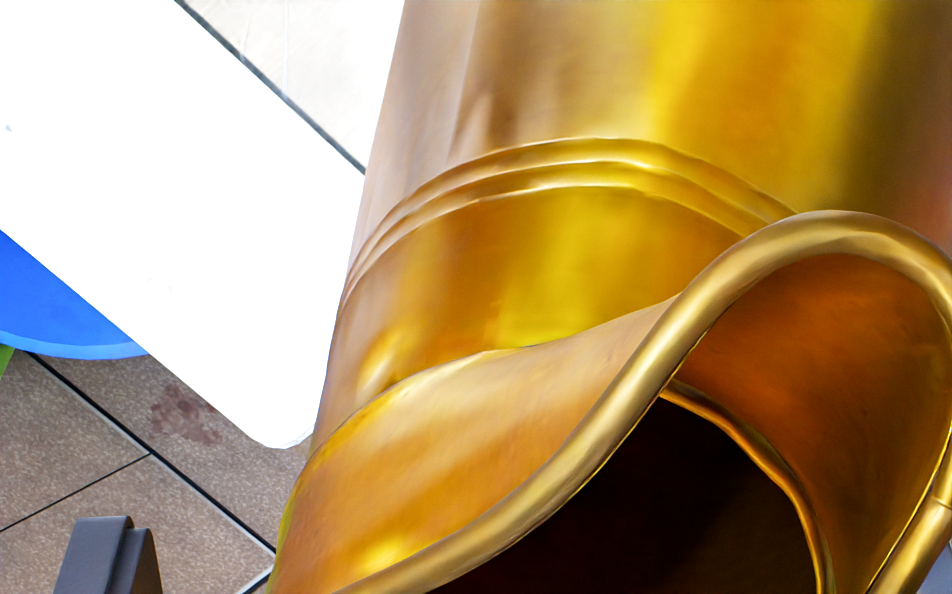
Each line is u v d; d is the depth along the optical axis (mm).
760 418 233
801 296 201
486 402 215
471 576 306
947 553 212
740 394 230
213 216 805
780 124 271
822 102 278
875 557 209
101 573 211
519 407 208
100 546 215
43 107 785
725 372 227
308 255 810
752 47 278
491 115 271
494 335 240
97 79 774
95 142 792
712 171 260
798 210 264
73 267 826
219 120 778
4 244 1223
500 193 258
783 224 179
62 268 827
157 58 765
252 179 792
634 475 344
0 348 1295
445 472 213
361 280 268
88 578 210
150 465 1566
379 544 218
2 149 798
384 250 265
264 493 1566
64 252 822
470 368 229
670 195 255
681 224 253
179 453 1553
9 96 784
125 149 792
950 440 187
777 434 234
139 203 806
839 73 283
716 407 239
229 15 444
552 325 240
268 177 790
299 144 779
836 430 222
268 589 240
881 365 204
